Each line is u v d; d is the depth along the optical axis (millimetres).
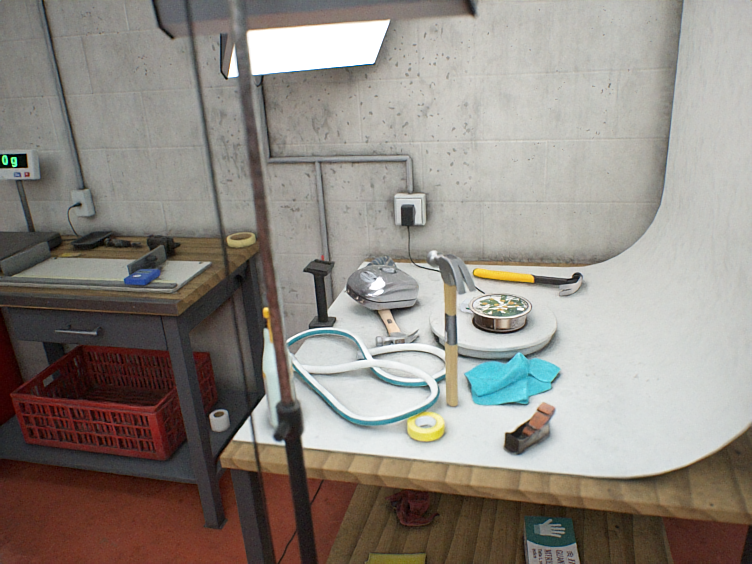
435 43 1890
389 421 1220
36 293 1881
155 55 2111
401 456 1152
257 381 2458
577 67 1824
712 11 1370
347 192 2138
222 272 2003
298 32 1627
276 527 2091
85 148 2312
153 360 2623
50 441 2229
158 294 1817
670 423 1129
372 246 2193
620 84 1814
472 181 2024
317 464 1150
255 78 2043
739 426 988
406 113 1991
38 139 2345
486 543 1628
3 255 2080
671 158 1750
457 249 2124
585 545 1601
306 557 1033
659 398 1211
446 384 1290
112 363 2532
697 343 1252
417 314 1729
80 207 2363
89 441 2194
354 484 2273
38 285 1926
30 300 1865
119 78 2173
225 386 2585
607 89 1828
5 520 2186
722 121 1279
